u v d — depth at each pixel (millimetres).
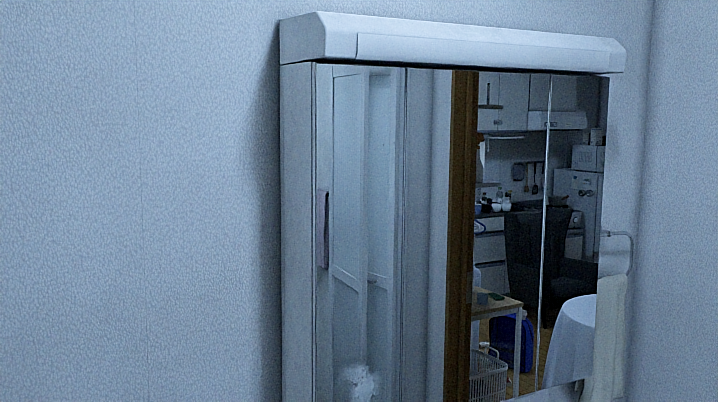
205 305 1238
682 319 1757
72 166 1092
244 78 1222
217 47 1189
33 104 1052
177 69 1158
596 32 1675
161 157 1163
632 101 1777
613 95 1736
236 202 1244
